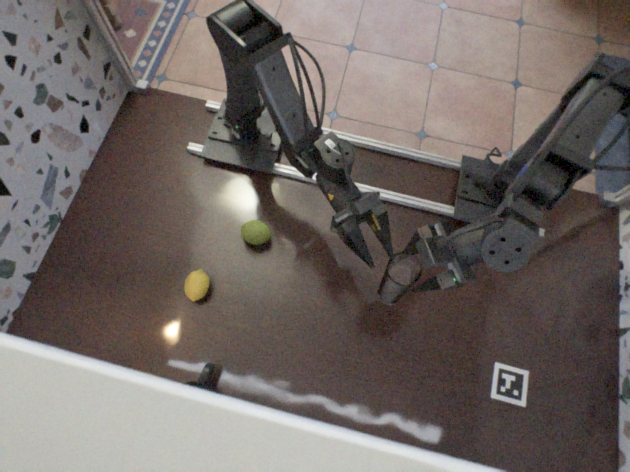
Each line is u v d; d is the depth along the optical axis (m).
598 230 1.063
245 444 0.087
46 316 0.934
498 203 1.029
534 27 2.330
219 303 0.960
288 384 0.905
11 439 0.086
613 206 1.079
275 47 0.681
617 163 2.033
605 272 1.024
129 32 2.193
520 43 2.284
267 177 1.076
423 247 0.606
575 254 1.037
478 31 2.301
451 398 0.909
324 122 2.052
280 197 1.058
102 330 0.928
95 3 0.900
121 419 0.088
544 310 0.985
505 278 1.008
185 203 1.042
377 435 0.877
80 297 0.951
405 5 2.346
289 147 0.795
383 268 1.005
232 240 1.014
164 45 2.172
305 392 0.901
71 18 0.879
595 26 2.353
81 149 1.020
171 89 2.084
